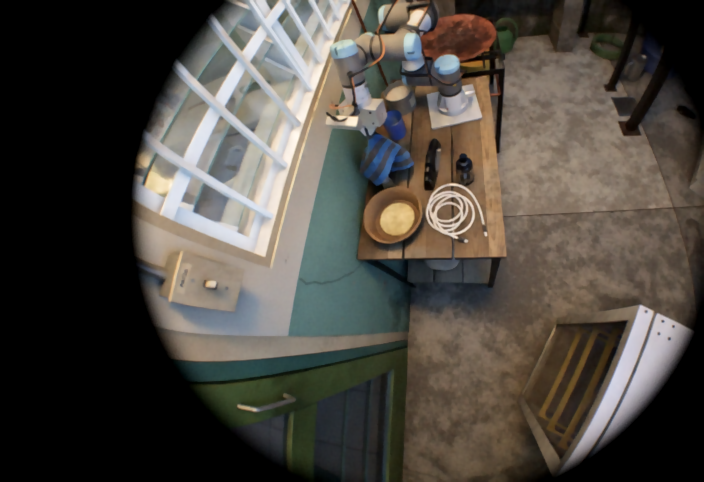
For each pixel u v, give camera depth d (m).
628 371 0.527
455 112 1.013
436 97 1.093
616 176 1.583
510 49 2.246
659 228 1.395
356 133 0.940
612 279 1.353
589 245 1.455
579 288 1.376
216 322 0.377
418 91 1.150
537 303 1.395
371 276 1.007
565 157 1.714
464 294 1.497
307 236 0.637
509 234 1.585
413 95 1.069
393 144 0.788
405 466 1.185
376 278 1.055
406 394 1.341
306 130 0.657
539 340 1.317
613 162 1.625
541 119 1.880
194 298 0.309
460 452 1.170
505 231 1.597
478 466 1.124
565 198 1.600
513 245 1.552
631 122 1.621
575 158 1.696
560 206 1.587
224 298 0.357
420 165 0.980
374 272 1.038
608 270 1.377
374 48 0.592
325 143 0.736
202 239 0.372
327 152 0.745
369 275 0.989
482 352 1.354
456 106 0.994
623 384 0.518
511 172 1.754
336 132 0.799
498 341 1.359
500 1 2.026
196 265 0.318
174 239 0.321
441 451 1.189
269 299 0.499
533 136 1.834
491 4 2.058
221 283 0.355
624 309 0.651
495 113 1.734
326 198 0.730
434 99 1.090
